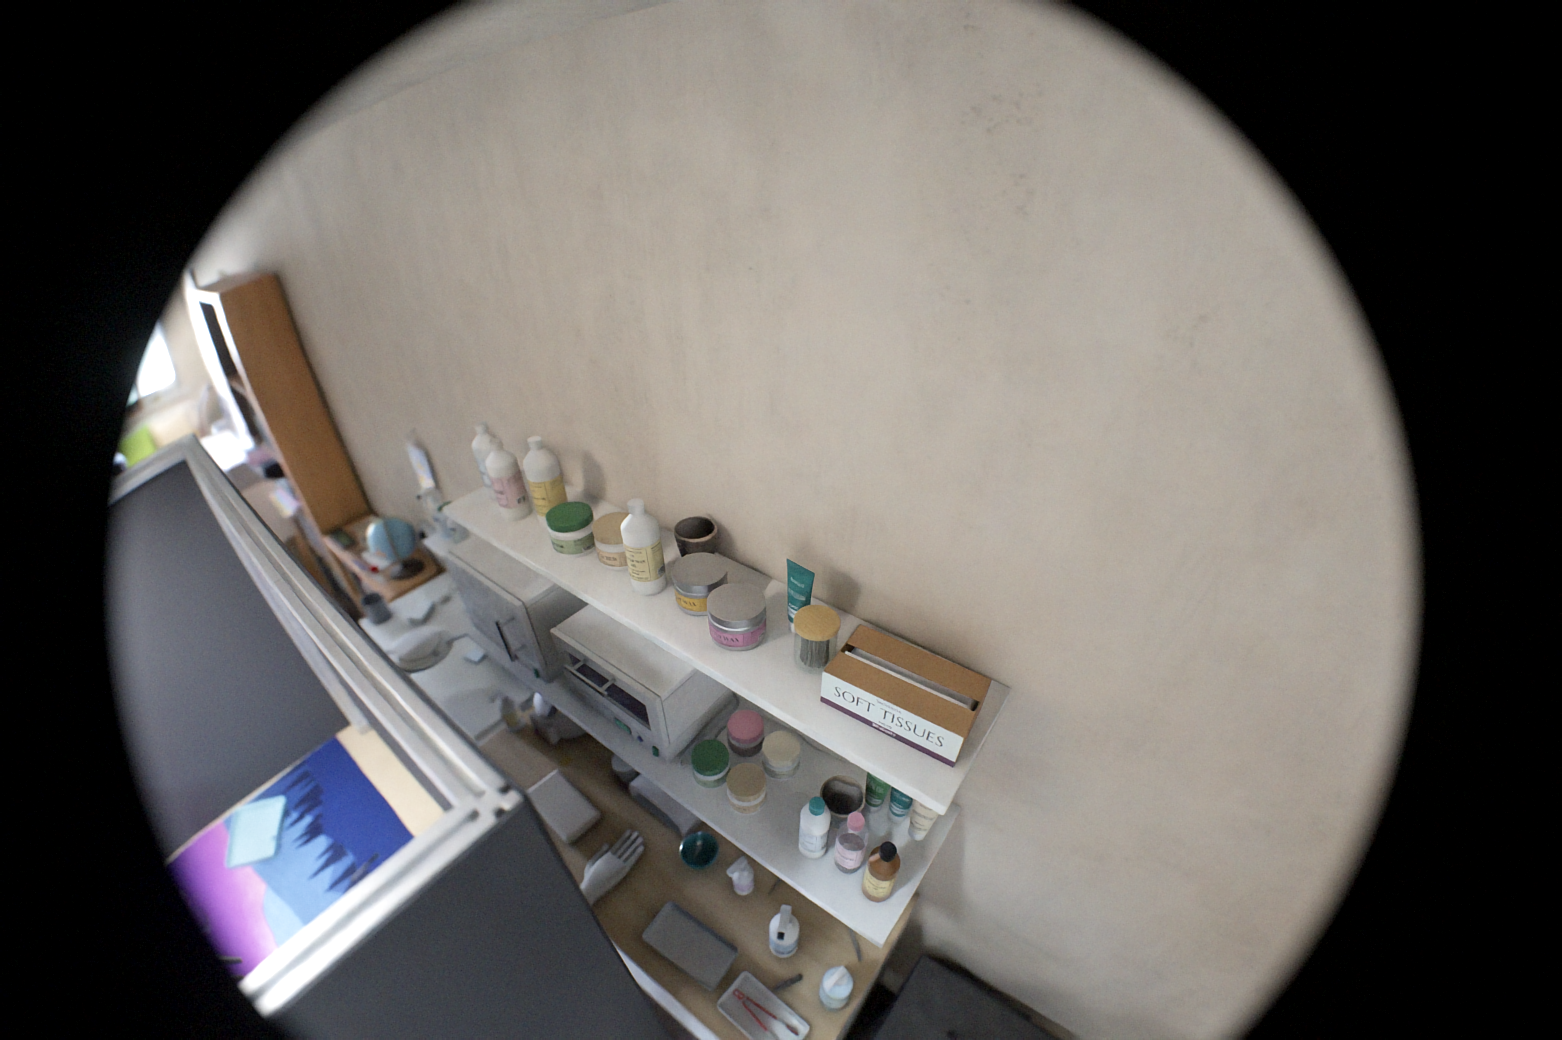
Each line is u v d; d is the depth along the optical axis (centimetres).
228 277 236.0
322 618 66.0
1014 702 91.9
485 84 90.3
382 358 180.0
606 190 88.0
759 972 125.5
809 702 88.9
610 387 113.8
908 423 78.1
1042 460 69.4
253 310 207.2
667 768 121.9
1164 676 73.1
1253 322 48.4
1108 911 102.9
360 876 140.1
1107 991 116.1
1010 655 87.6
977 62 50.5
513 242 108.7
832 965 126.4
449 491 200.5
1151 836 87.6
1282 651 61.5
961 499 79.2
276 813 152.3
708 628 102.1
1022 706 91.3
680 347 96.6
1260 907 79.7
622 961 76.1
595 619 126.4
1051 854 104.8
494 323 127.7
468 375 148.1
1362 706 57.2
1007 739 97.0
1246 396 52.1
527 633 128.0
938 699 80.2
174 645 127.0
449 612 223.3
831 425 86.1
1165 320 53.4
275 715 156.9
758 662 95.5
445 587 235.6
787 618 103.9
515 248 109.3
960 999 131.1
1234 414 53.6
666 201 82.5
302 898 133.7
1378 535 48.9
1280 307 46.1
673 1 63.6
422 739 51.7
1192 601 66.0
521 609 123.6
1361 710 57.5
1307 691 61.4
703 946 129.8
